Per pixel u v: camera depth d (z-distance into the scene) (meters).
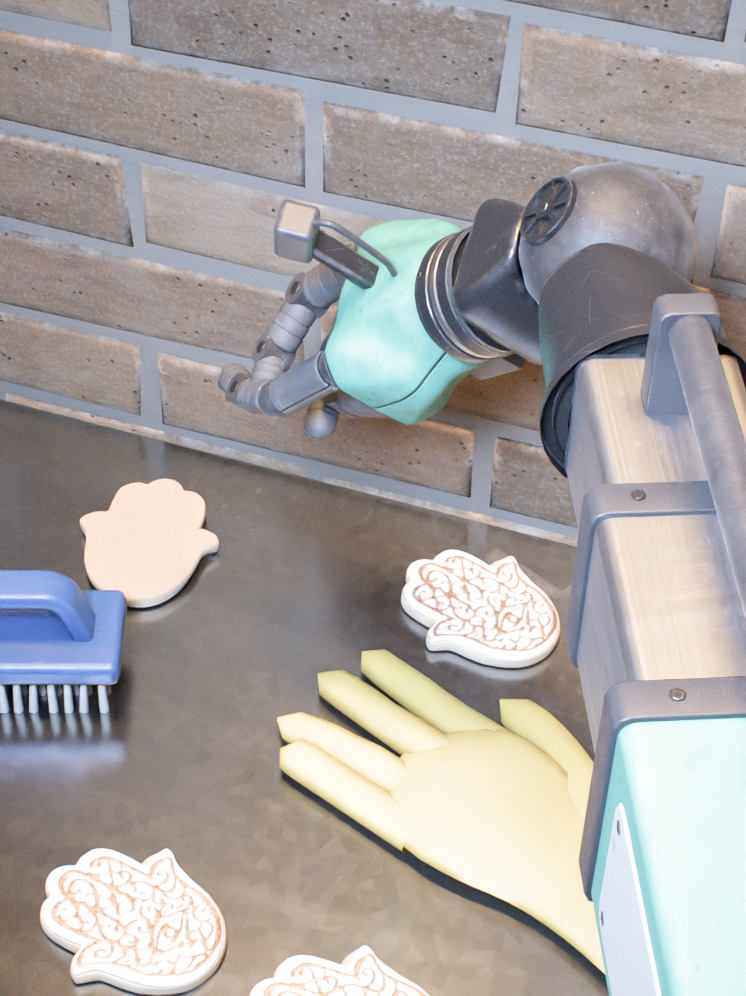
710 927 0.522
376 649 1.096
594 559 0.650
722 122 0.939
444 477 1.160
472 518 1.177
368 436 1.159
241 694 1.070
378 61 0.982
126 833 1.002
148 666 1.083
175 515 1.154
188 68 1.026
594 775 0.606
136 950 0.940
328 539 1.157
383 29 0.968
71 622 1.031
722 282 1.005
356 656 1.092
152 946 0.942
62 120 1.075
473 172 1.008
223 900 0.974
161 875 0.972
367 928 0.964
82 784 1.024
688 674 0.596
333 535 1.159
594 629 0.655
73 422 1.226
